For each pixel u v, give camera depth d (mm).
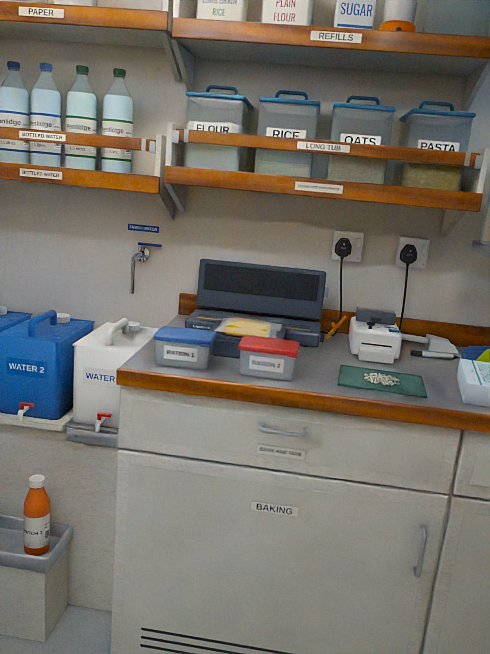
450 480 1303
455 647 1397
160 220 1839
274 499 1367
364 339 1584
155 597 1472
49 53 1764
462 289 1771
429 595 1376
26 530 1670
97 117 1790
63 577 1791
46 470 1752
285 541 1389
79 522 1780
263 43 1434
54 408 1685
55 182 1607
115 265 1892
